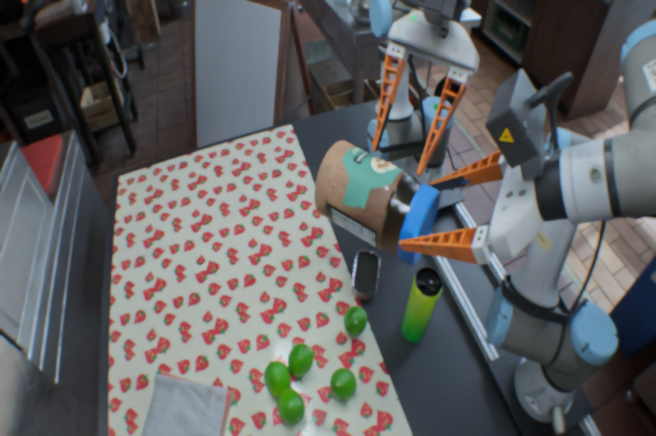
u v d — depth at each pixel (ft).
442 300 2.660
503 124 0.960
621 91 9.780
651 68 0.853
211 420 2.104
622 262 5.950
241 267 2.841
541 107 1.030
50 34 5.510
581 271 5.858
